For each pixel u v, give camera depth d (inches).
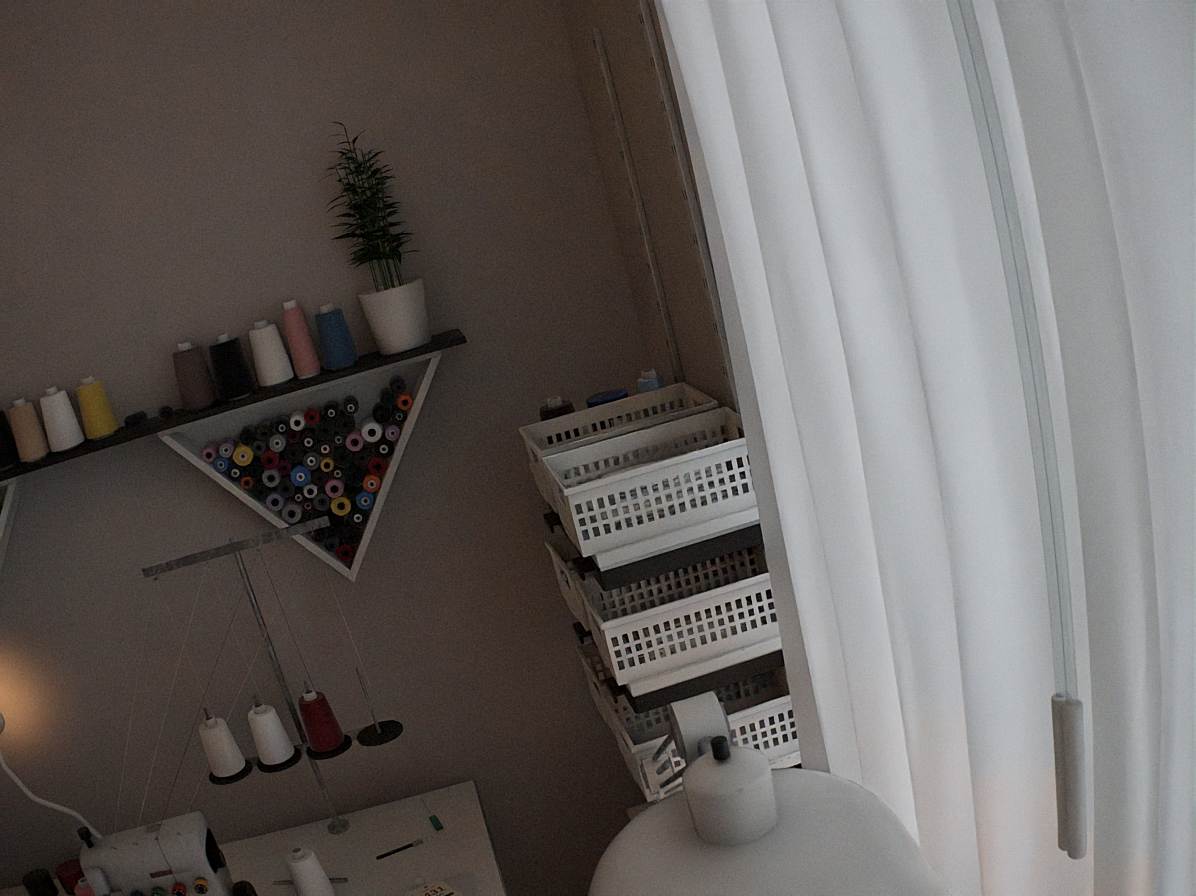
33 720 85.22
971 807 45.77
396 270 81.94
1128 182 22.89
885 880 30.34
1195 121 22.03
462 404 87.54
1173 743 26.28
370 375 85.43
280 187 81.71
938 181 34.34
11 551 82.44
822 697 57.94
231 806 90.00
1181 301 23.11
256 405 81.16
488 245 85.62
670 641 63.94
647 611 63.15
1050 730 38.81
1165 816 26.98
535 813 95.40
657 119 68.17
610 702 71.37
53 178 77.91
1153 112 22.11
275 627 87.92
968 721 39.42
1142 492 29.40
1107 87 22.44
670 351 79.73
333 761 90.97
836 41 38.52
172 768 88.38
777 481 55.11
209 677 87.60
